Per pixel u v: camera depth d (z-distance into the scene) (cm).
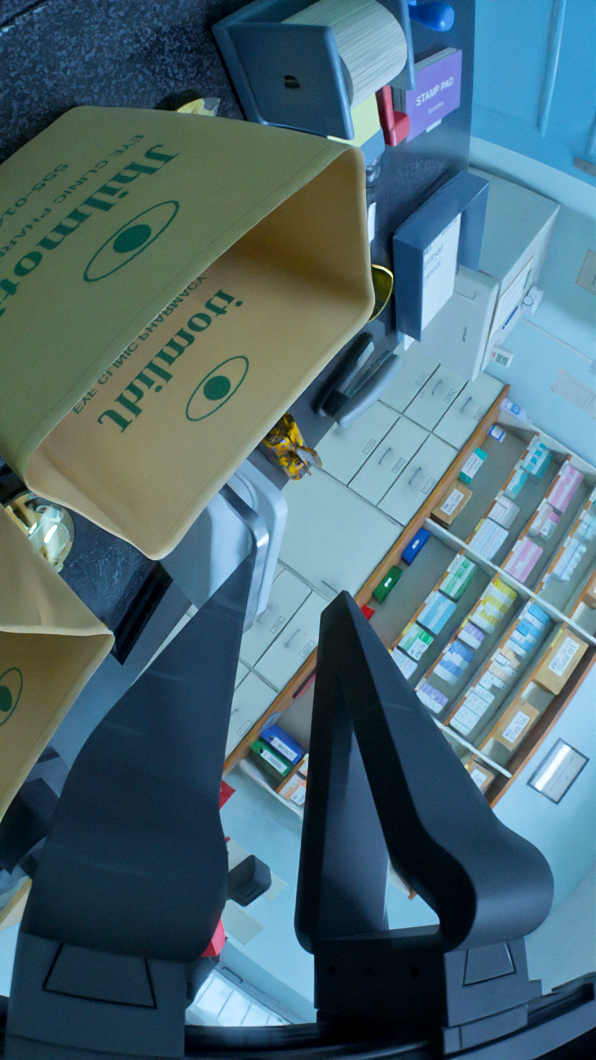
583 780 236.0
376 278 48.1
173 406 19.3
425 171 44.9
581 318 182.6
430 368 272.2
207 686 7.0
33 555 18.0
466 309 148.6
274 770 267.4
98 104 17.4
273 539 37.5
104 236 11.9
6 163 15.5
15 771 17.5
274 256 20.4
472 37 33.2
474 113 117.7
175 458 18.6
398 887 218.9
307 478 266.6
